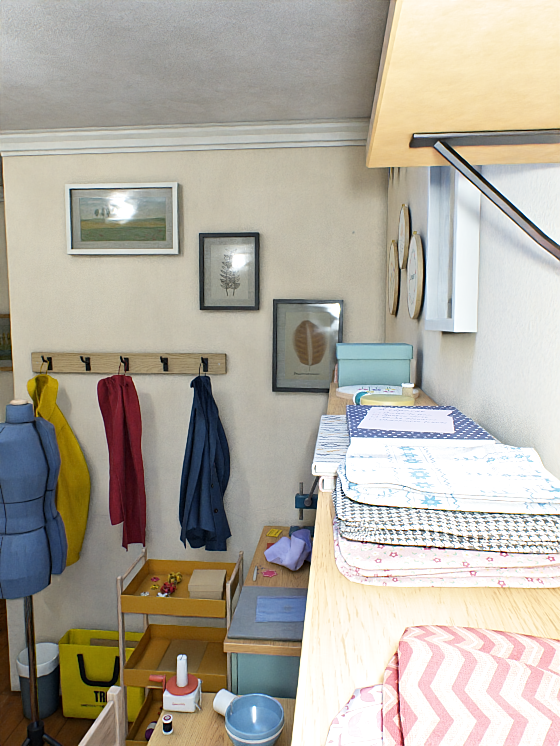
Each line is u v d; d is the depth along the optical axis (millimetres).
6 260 3505
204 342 2475
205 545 2523
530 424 586
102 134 2368
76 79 1870
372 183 2334
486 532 351
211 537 2462
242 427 2498
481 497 354
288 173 2364
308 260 2393
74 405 2566
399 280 1849
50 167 2463
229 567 2415
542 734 180
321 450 615
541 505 354
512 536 346
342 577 380
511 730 184
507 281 670
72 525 2502
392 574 365
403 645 219
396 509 377
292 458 2490
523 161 448
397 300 1905
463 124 361
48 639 2703
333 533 457
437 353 1135
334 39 1599
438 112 339
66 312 2524
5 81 1885
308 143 2333
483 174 786
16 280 2532
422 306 1342
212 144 2365
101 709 2535
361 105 2107
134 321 2497
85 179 2453
